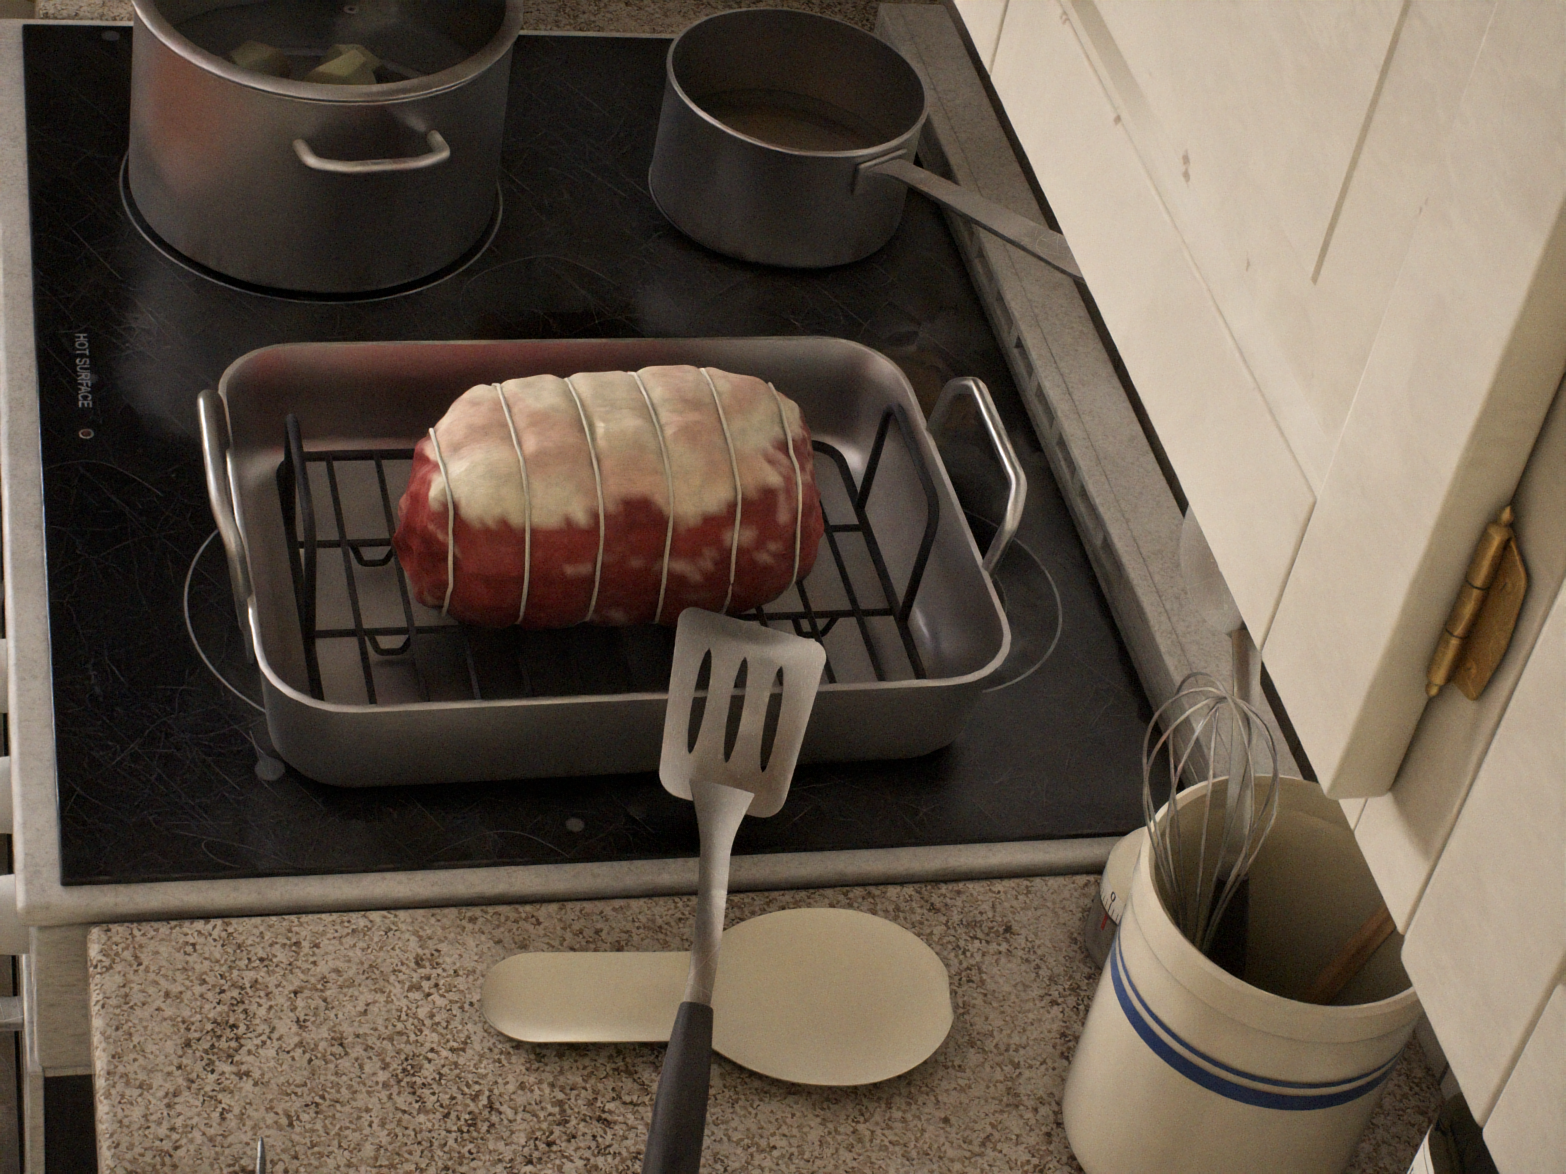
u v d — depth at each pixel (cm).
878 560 158.3
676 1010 135.8
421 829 141.8
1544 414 71.2
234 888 137.5
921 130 194.3
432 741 140.5
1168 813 118.2
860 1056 136.0
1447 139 72.5
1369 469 76.4
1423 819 78.2
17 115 180.6
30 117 180.0
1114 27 94.9
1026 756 152.6
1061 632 160.3
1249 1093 124.5
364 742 139.4
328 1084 130.4
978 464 170.1
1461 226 71.4
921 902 144.7
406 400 160.1
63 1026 140.2
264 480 158.3
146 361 164.4
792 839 145.4
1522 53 68.3
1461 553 73.8
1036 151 99.7
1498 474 72.2
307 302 170.8
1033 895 146.3
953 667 154.6
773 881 144.3
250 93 162.7
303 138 164.1
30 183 175.0
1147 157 90.9
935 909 144.5
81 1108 146.9
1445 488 72.5
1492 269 70.0
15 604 149.0
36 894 135.2
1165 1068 126.3
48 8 190.6
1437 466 72.8
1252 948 137.4
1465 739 75.9
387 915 138.3
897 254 184.4
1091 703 156.5
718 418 148.0
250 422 157.2
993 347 178.8
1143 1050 127.0
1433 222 72.7
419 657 146.8
